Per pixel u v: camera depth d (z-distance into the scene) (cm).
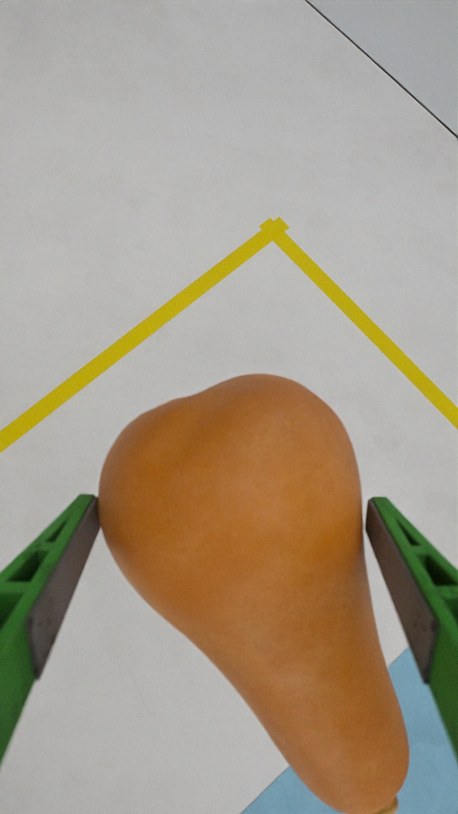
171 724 40.4
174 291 48.9
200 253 50.0
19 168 50.7
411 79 55.1
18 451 44.4
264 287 49.7
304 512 11.1
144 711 40.5
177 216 50.7
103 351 47.0
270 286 49.7
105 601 42.2
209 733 40.5
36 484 43.9
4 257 48.4
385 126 55.1
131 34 55.5
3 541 42.7
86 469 44.5
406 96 56.2
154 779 39.4
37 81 53.2
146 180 51.4
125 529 11.5
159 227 50.3
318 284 50.1
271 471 10.9
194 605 11.4
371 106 55.6
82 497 13.6
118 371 46.7
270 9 57.7
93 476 44.4
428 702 42.1
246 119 54.0
